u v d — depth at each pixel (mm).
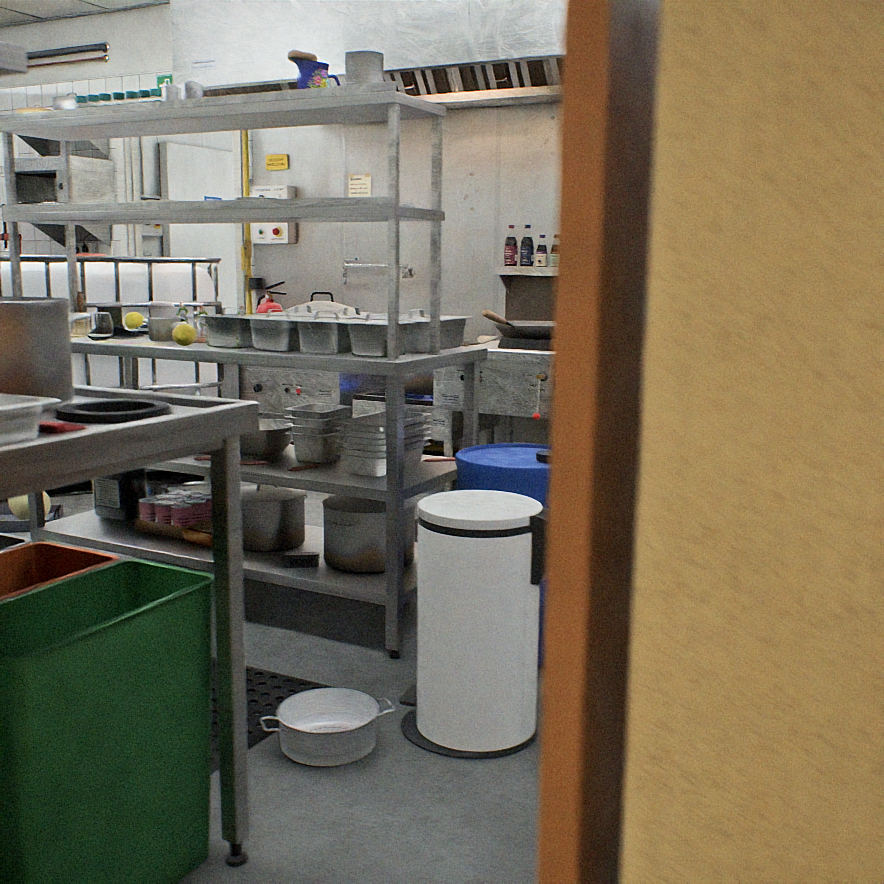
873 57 530
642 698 647
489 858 1989
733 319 584
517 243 5124
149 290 4989
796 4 543
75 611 1883
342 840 2045
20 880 1588
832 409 566
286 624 3259
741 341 584
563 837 690
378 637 3155
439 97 5159
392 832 2076
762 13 552
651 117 684
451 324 3185
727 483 600
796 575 589
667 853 656
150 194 7160
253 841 2038
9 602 1750
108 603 1956
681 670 632
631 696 651
